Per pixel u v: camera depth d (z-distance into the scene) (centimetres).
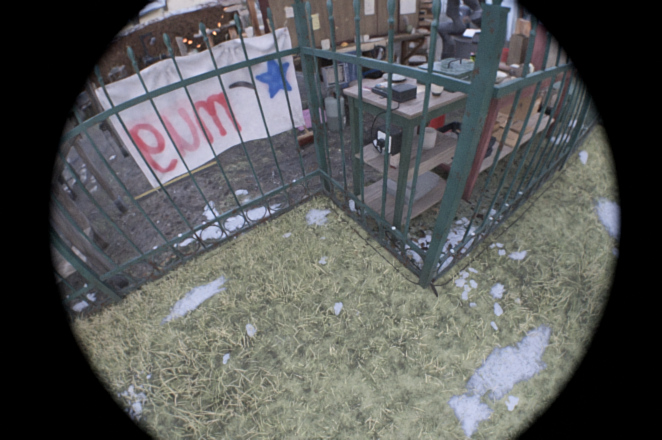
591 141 242.6
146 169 133.7
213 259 174.4
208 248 177.9
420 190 173.3
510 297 133.5
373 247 170.3
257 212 207.3
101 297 160.0
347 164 245.9
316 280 156.0
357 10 88.8
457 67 121.8
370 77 411.7
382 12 290.8
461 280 144.8
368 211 160.6
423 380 111.3
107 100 102.0
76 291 132.3
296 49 135.1
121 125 114.1
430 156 151.0
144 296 157.6
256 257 168.7
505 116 235.8
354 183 179.5
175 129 130.8
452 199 94.9
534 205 182.3
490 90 66.3
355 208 197.7
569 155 215.4
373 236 171.8
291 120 160.0
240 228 185.4
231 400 111.4
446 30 190.6
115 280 158.1
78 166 332.7
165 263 177.6
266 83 146.8
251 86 143.5
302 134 301.6
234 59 128.0
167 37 97.9
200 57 117.2
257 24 246.8
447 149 142.3
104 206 241.7
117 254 189.3
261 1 225.1
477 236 146.3
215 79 129.1
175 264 168.6
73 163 347.1
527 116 92.4
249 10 235.7
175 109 125.8
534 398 96.5
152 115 121.5
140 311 146.0
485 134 153.0
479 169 172.9
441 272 143.0
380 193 185.8
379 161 152.2
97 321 142.2
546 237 157.7
